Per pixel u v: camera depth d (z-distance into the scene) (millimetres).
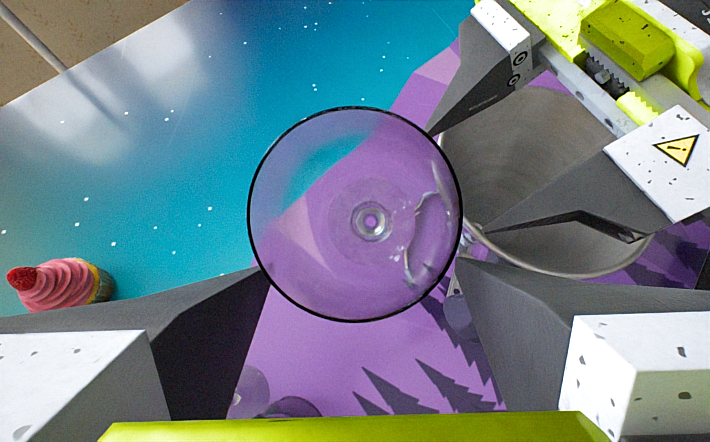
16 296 330
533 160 277
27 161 393
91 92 441
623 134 140
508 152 280
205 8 520
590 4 141
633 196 122
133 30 1427
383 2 546
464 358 326
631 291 59
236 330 80
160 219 371
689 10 116
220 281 83
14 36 1143
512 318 67
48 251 350
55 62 725
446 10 545
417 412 305
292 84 463
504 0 173
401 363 321
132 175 392
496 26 162
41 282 275
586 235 233
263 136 424
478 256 371
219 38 494
